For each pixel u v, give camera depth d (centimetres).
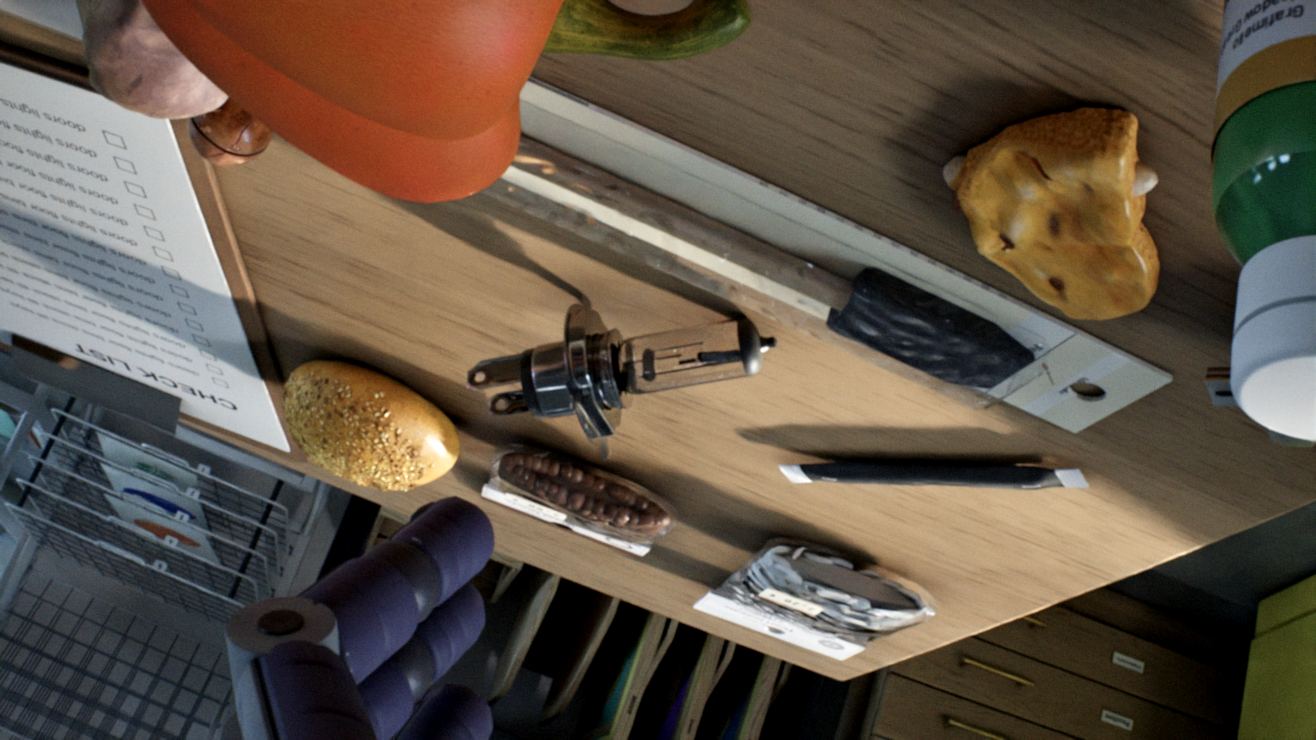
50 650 265.5
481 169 22.8
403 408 50.7
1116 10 23.5
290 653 18.0
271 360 53.8
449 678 287.0
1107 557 46.1
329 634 18.7
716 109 30.3
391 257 42.4
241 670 18.4
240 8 19.2
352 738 16.4
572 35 22.6
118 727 263.9
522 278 40.9
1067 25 24.3
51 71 37.5
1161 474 39.2
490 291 42.4
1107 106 25.9
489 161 22.8
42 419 271.2
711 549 58.6
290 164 38.9
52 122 40.2
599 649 289.5
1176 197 27.7
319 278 45.7
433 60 19.6
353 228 41.4
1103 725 245.7
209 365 56.6
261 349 53.0
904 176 30.3
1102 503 42.3
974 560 50.2
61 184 44.4
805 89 28.6
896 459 44.2
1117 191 26.3
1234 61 17.3
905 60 26.7
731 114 30.3
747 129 30.6
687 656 262.9
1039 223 28.8
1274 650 230.8
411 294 44.5
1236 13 17.7
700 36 22.1
